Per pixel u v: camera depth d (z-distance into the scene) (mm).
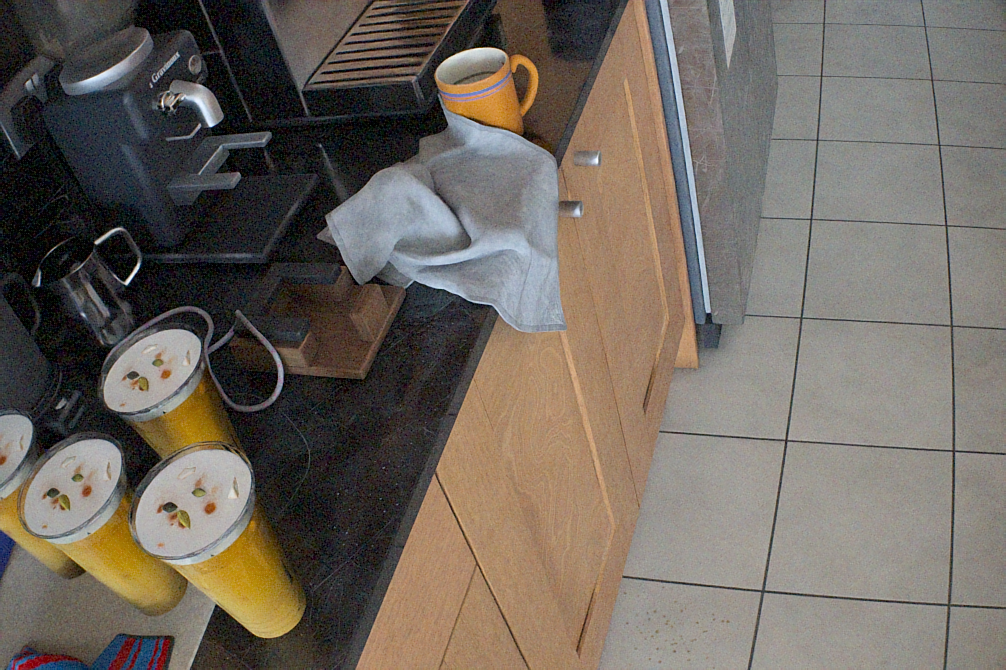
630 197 1500
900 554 1608
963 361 1862
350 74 1173
